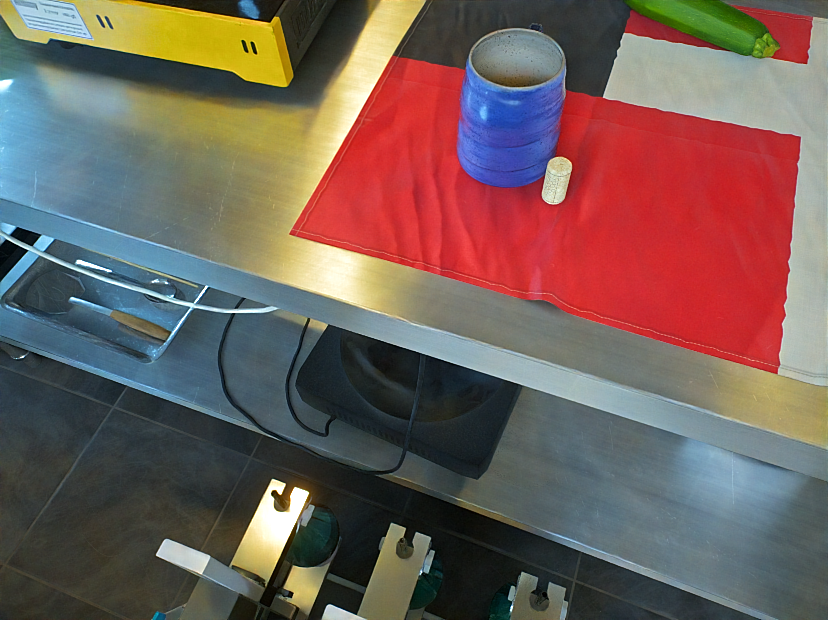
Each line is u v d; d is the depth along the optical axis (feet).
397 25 2.463
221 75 2.337
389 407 3.397
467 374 3.589
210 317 4.106
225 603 2.371
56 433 4.416
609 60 2.297
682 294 1.748
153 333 3.984
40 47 2.460
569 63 2.295
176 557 2.047
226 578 2.223
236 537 3.990
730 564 3.197
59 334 4.078
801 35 2.324
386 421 3.323
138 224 1.962
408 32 2.431
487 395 3.391
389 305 1.767
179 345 4.001
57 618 3.786
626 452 3.522
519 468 3.494
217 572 2.132
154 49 2.230
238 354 3.949
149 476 4.224
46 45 2.466
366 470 3.545
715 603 3.695
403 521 4.002
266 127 2.179
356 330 1.903
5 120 2.240
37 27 2.312
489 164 1.907
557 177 1.828
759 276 1.770
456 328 1.719
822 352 1.634
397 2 2.544
